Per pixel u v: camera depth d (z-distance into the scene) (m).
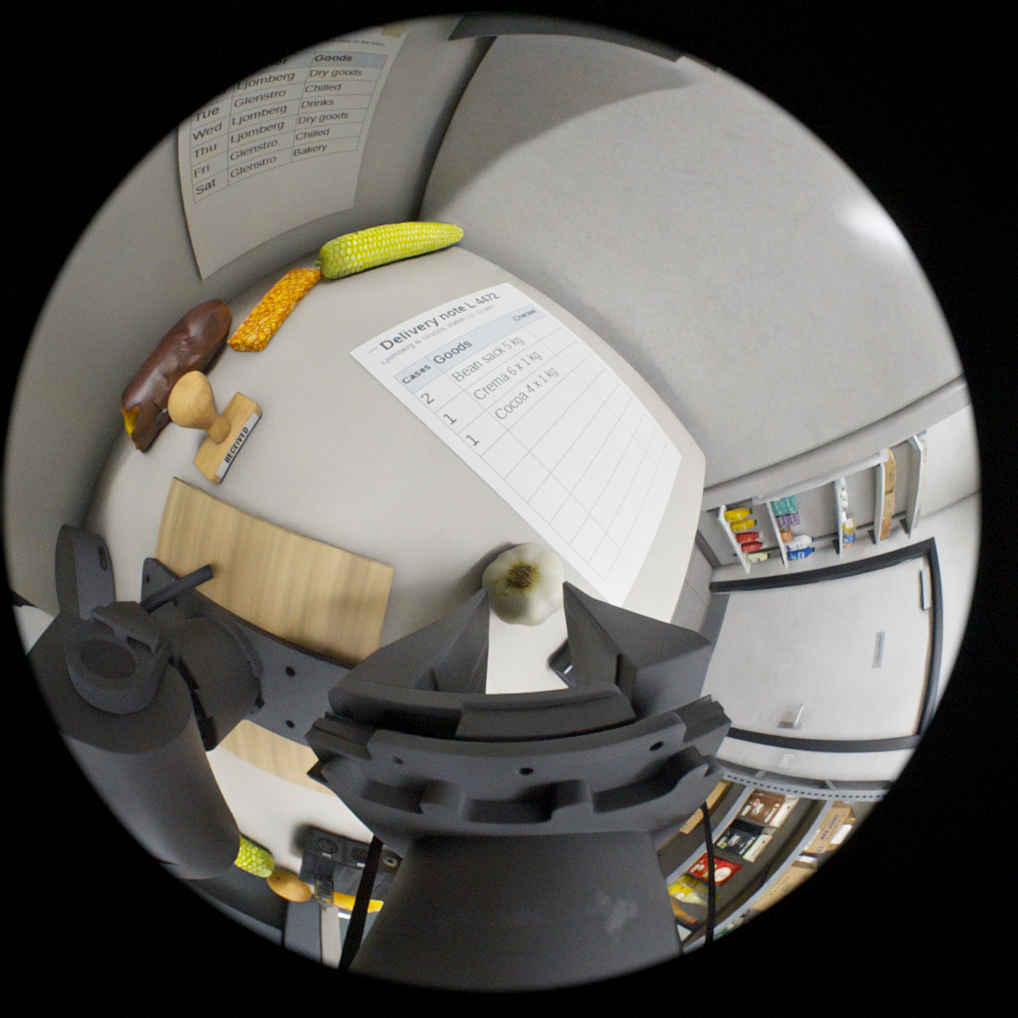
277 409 0.144
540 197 0.161
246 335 0.126
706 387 0.255
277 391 0.145
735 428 0.262
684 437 0.291
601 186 0.117
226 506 0.111
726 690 0.936
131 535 0.066
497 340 0.217
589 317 0.287
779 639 0.797
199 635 0.059
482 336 0.213
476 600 0.104
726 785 0.301
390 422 0.171
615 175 0.095
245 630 0.093
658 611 0.213
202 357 0.098
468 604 0.099
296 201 0.087
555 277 0.260
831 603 0.516
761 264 0.080
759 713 0.594
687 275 0.159
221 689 0.051
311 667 0.104
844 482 0.407
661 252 0.155
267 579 0.114
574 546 0.195
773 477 0.254
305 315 0.162
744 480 0.307
